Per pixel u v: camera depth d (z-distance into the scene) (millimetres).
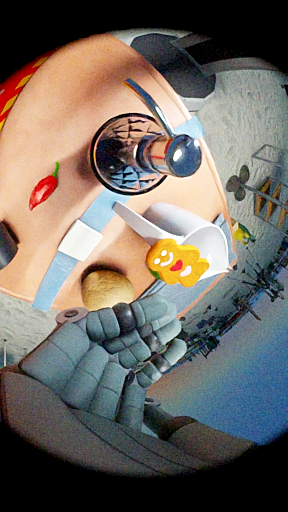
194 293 649
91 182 205
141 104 144
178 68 198
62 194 191
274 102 542
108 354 54
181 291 568
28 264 216
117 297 259
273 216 2555
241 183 1146
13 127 73
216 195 358
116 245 307
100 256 303
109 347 54
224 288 3324
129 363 62
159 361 70
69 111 108
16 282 213
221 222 426
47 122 103
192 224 205
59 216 209
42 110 83
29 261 214
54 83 55
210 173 300
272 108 625
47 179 149
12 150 97
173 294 547
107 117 143
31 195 144
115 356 62
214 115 621
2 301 657
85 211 230
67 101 94
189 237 317
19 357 1117
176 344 78
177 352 74
